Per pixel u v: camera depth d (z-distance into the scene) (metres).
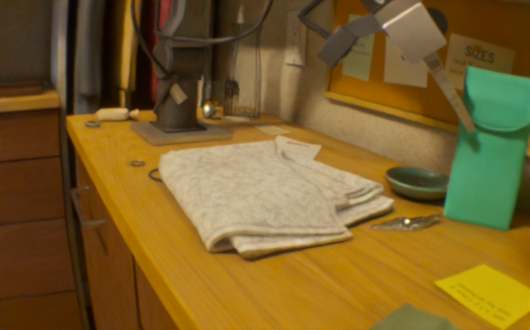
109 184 0.510
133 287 0.527
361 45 0.730
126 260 0.542
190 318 0.282
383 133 0.722
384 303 0.307
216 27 1.231
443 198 0.535
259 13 1.022
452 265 0.364
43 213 1.087
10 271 1.070
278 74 0.979
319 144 0.768
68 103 1.173
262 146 0.566
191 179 0.455
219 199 0.406
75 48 1.072
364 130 0.762
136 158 0.620
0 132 0.972
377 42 0.697
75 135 0.747
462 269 0.357
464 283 0.331
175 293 0.307
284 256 0.373
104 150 0.650
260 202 0.404
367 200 0.484
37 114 1.014
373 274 0.348
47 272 1.132
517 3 0.465
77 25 1.045
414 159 0.668
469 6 0.532
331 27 0.786
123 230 0.436
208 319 0.279
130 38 0.951
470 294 0.315
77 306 1.208
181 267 0.343
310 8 0.469
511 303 0.298
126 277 0.558
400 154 0.693
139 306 0.522
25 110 1.000
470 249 0.395
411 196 0.507
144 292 0.484
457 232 0.434
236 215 0.382
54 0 1.198
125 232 0.428
